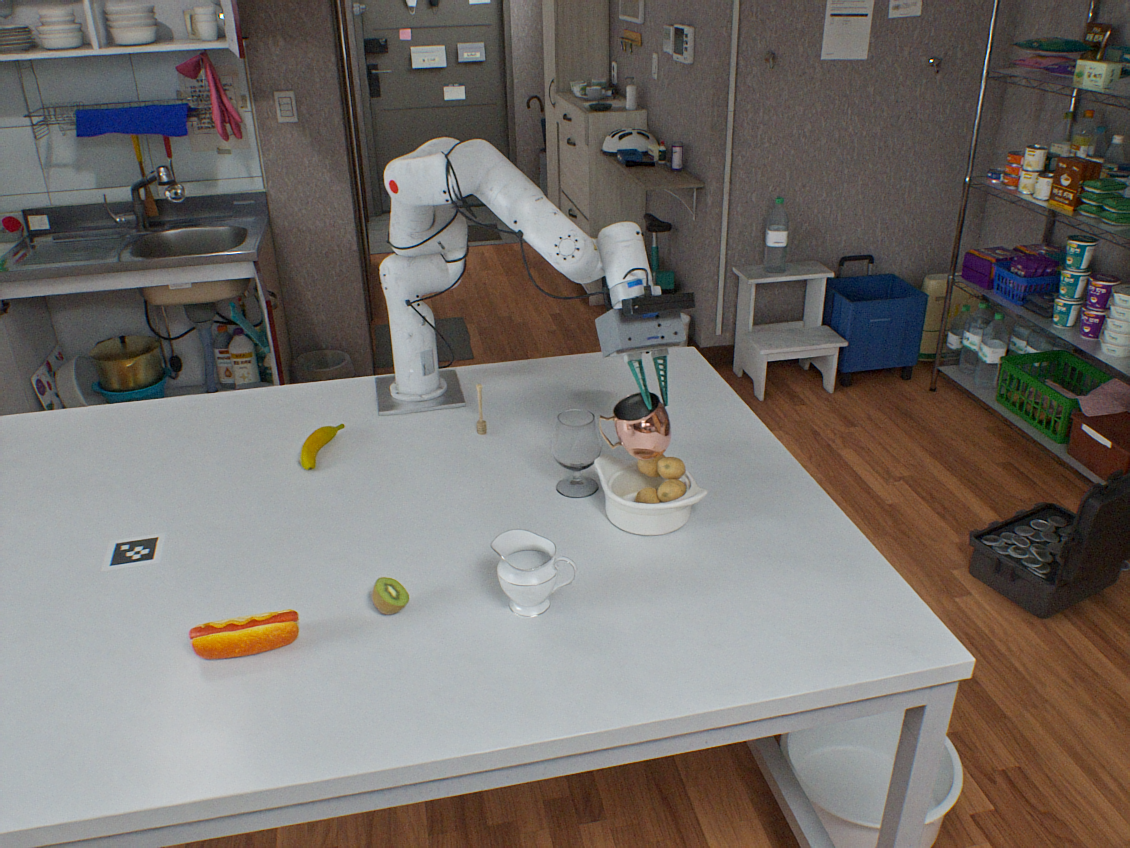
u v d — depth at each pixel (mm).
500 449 1855
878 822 1912
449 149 1600
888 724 2239
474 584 1464
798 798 1903
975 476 3470
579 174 5084
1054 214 3883
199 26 3162
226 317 3795
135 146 3385
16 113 3354
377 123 6806
